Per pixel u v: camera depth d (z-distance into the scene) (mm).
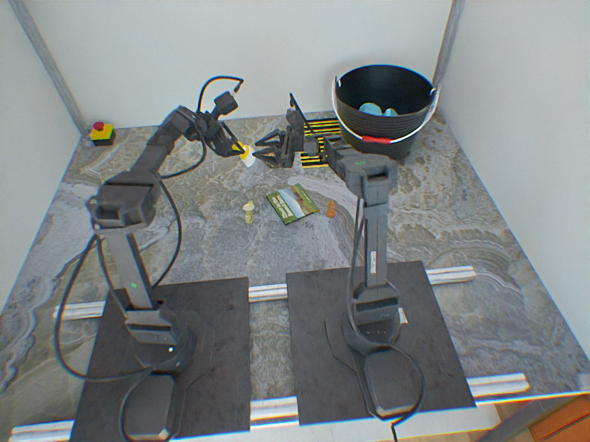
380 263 786
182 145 1518
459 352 938
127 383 884
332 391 855
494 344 948
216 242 1191
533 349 936
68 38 1331
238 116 1619
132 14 1292
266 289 1042
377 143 1311
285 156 1004
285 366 932
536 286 1049
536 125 1021
